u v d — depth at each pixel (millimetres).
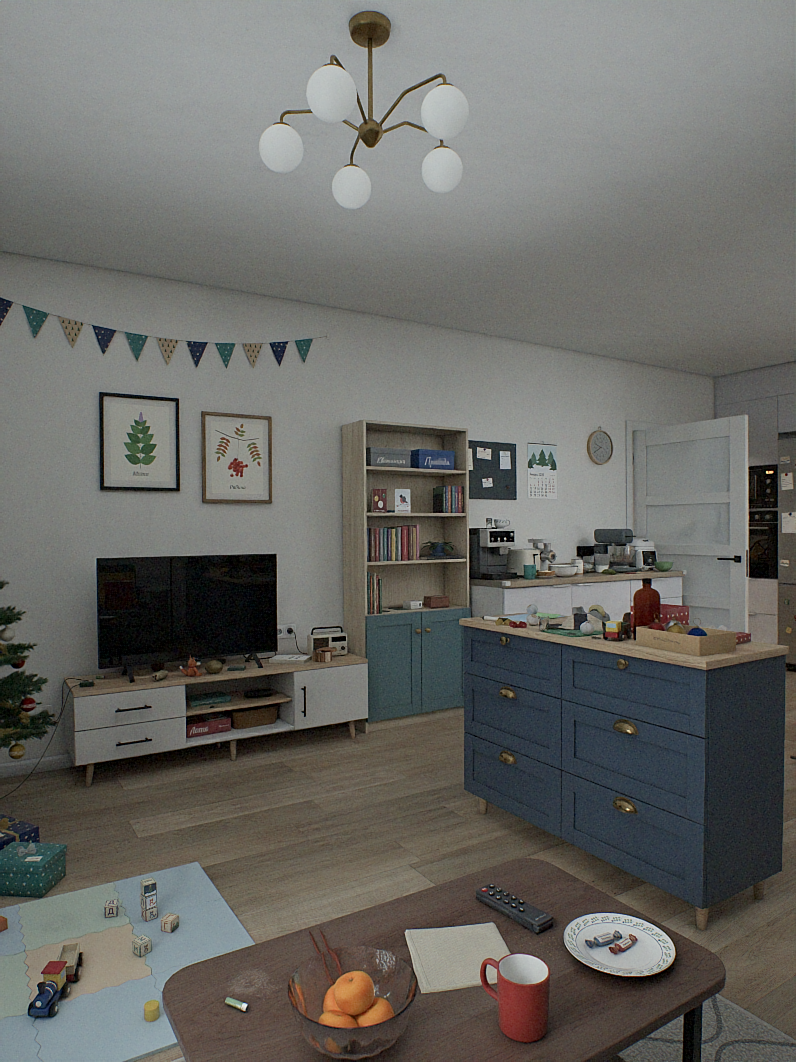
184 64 2057
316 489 4360
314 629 4149
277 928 2137
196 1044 1044
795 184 2800
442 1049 1033
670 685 2131
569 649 2481
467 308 4451
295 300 4264
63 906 2235
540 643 2607
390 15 1866
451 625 4530
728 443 5169
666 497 5627
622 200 2963
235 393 4080
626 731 2237
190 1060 1013
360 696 4057
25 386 3498
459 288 4076
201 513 3981
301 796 3221
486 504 5073
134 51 1992
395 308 4443
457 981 1193
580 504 5579
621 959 1241
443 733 4209
